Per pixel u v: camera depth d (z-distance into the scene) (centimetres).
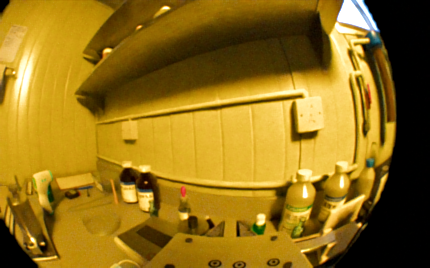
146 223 24.0
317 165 22.1
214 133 39.8
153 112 51.2
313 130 22.1
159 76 53.3
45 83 49.3
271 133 31.0
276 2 16.8
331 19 11.8
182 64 47.6
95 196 41.4
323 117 22.4
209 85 41.6
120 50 35.6
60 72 59.4
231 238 6.8
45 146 47.4
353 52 11.2
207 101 41.6
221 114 39.1
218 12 23.7
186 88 46.0
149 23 27.0
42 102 47.9
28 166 31.9
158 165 50.6
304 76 26.0
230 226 26.7
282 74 29.7
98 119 84.4
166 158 48.7
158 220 25.8
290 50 27.9
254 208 27.7
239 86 36.6
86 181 54.5
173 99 48.6
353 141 14.4
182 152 45.2
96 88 64.6
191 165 43.0
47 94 51.3
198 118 42.9
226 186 34.0
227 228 26.0
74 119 70.0
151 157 52.8
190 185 42.6
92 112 83.6
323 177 18.8
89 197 39.1
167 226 23.4
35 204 15.7
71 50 65.2
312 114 22.5
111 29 57.4
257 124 33.3
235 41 35.2
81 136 73.5
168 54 42.4
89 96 76.8
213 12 23.9
